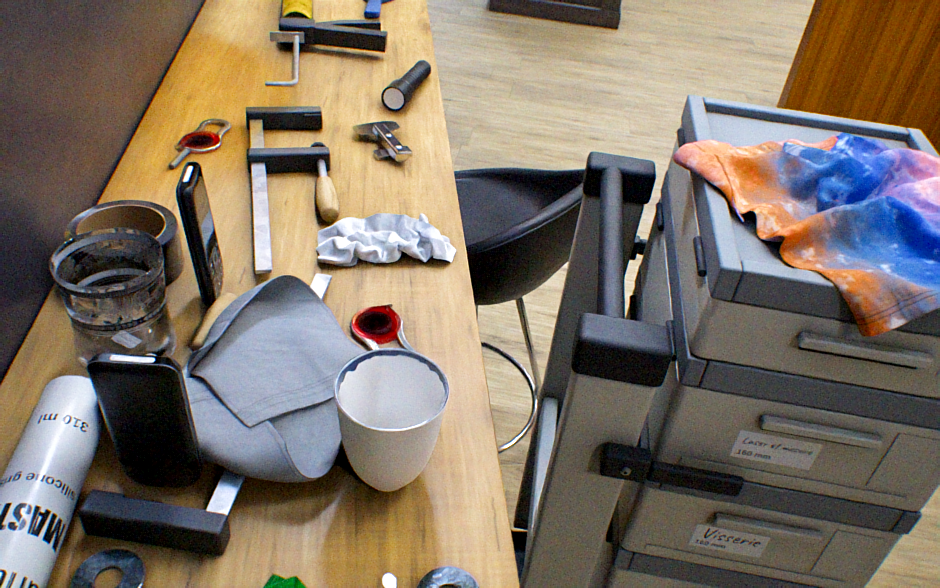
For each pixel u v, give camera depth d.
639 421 0.811
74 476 0.521
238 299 0.665
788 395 0.766
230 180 0.901
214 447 0.550
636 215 1.084
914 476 0.804
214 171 0.913
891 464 0.799
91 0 0.816
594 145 3.477
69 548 0.514
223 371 0.609
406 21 1.388
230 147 0.963
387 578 0.495
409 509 0.565
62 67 0.742
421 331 0.722
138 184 0.875
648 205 3.097
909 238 0.761
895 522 0.851
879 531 0.863
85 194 0.809
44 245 0.708
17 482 0.494
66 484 0.511
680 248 0.882
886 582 1.810
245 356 0.632
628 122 3.708
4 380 0.625
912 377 0.731
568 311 1.202
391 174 0.949
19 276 0.658
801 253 0.735
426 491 0.579
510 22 4.690
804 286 0.689
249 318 0.672
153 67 1.055
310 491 0.569
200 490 0.560
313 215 0.860
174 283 0.743
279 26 1.197
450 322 0.737
